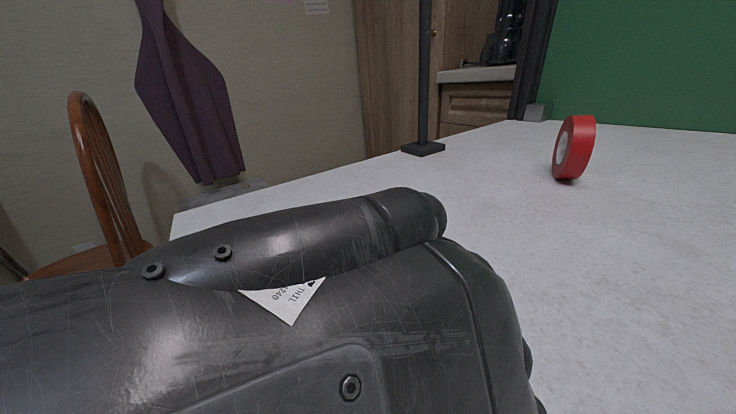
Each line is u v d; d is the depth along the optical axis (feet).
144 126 3.582
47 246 3.547
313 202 1.098
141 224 4.010
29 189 3.252
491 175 1.144
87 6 2.935
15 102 2.935
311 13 4.090
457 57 3.275
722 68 1.236
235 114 4.089
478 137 1.710
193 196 4.080
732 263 0.578
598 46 1.572
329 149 5.165
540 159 1.248
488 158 1.339
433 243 0.192
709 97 1.293
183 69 3.430
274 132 4.498
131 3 3.093
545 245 0.698
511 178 1.094
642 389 0.390
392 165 1.405
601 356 0.437
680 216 0.745
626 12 1.433
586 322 0.493
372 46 4.134
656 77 1.418
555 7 1.668
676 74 1.357
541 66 1.832
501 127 1.877
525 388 0.179
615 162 1.123
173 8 3.288
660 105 1.438
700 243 0.643
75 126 2.032
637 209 0.798
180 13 3.338
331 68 4.578
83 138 2.049
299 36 4.130
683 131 1.376
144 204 3.930
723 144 1.166
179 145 3.840
